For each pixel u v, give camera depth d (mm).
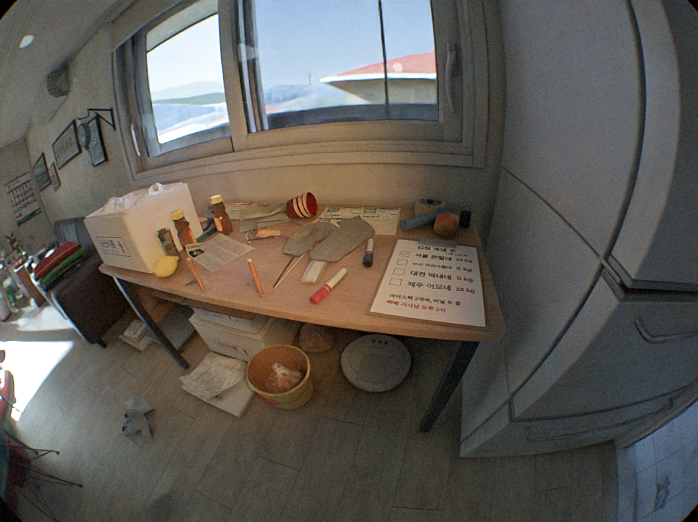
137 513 366
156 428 790
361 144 846
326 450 793
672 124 86
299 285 559
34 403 589
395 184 905
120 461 571
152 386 997
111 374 1010
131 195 793
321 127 854
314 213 891
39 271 819
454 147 773
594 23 122
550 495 441
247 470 694
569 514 320
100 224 573
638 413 349
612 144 201
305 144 890
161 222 656
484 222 898
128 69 812
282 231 808
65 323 1333
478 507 502
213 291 554
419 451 761
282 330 1187
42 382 766
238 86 806
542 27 260
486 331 405
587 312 270
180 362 1073
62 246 1090
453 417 870
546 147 405
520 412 395
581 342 269
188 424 845
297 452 783
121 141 1035
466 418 755
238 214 923
